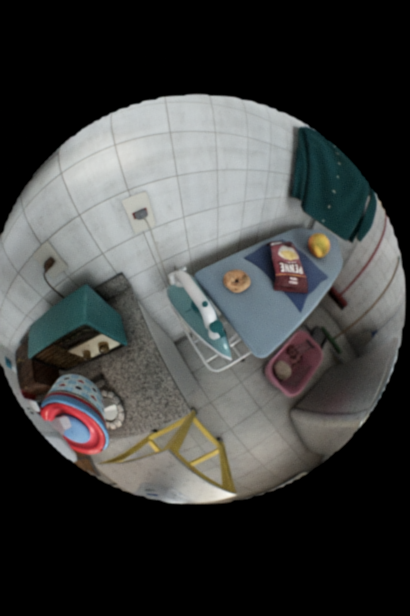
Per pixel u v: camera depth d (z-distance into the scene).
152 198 0.333
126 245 0.402
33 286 0.253
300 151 0.279
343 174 0.176
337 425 0.239
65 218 0.222
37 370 0.213
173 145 0.225
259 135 0.241
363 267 0.617
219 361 1.133
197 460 0.536
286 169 0.420
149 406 0.285
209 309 0.300
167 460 0.232
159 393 0.305
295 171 0.406
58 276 0.312
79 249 0.311
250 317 0.402
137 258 0.463
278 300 0.424
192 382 0.764
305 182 0.406
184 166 0.294
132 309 0.450
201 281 0.491
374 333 0.589
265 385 0.972
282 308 0.407
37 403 0.061
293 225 0.862
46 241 0.215
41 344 0.191
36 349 0.183
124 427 0.246
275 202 0.586
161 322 0.875
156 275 0.573
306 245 0.581
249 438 0.728
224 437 0.764
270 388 0.950
